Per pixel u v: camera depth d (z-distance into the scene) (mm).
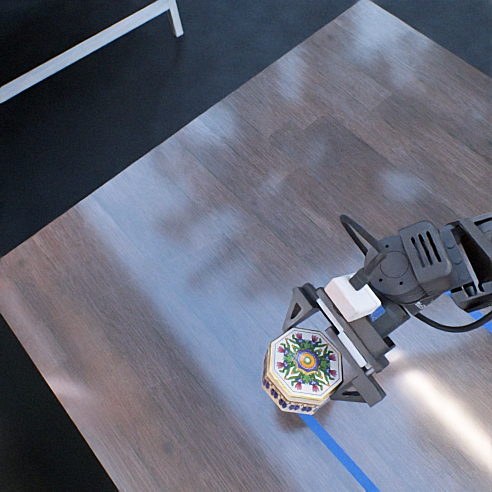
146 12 2061
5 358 1255
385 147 1011
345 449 760
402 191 962
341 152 1011
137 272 913
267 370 494
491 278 429
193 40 2292
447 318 845
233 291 886
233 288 889
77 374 833
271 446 767
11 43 2344
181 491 745
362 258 903
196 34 2309
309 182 982
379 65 1114
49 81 2220
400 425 772
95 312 881
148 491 748
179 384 817
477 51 2173
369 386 455
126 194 991
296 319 520
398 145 1012
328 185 977
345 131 1035
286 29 2294
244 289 887
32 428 1106
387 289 415
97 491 1185
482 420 769
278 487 741
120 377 827
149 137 2048
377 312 441
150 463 765
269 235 934
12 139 2080
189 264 915
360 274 380
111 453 774
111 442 782
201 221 955
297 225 940
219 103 1087
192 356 837
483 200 944
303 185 980
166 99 2137
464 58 2158
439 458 748
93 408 807
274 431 777
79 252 937
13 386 1176
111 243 943
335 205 956
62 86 2202
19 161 2025
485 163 982
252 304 873
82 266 924
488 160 985
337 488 737
